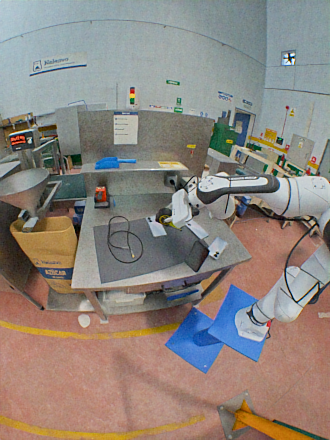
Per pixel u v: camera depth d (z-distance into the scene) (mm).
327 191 158
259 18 1422
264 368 450
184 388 521
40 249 807
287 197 248
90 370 666
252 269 1363
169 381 589
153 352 808
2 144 3218
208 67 2845
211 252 662
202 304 1124
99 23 2004
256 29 1733
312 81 1293
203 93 3317
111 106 3398
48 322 954
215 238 745
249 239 1780
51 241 777
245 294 606
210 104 3509
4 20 1245
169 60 2764
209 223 866
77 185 1596
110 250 690
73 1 1442
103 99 3266
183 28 2155
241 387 396
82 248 704
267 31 1641
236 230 1958
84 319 1013
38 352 706
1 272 660
